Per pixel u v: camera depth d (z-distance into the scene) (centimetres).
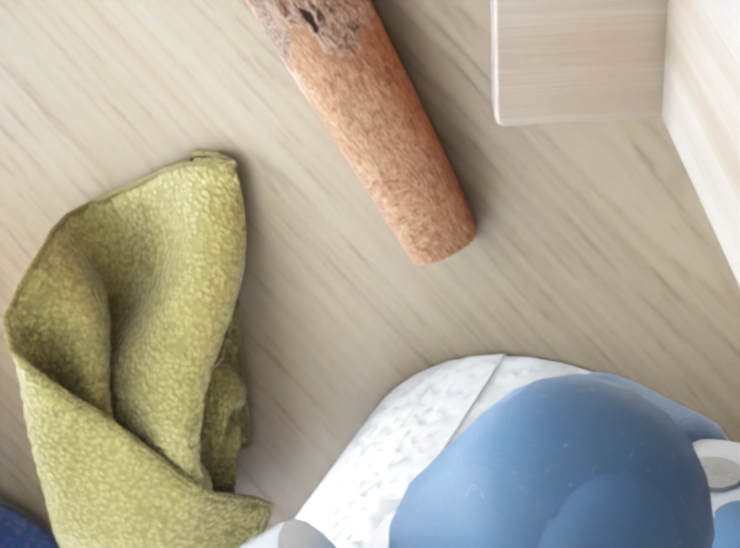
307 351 37.7
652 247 31.2
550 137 30.9
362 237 34.8
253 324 38.0
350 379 37.5
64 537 37.7
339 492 31.8
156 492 36.2
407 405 34.3
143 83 35.4
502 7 24.6
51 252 36.3
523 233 32.6
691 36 22.8
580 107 25.6
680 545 9.5
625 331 32.7
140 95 35.6
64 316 36.3
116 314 38.4
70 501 36.6
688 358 32.3
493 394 33.1
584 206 31.5
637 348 32.8
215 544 38.0
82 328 36.3
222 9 33.1
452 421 32.4
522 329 34.0
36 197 39.3
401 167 30.9
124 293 38.4
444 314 34.9
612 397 10.0
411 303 35.2
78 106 36.8
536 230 32.4
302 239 35.7
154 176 36.5
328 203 34.7
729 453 14.9
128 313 38.0
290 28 30.0
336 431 38.7
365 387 37.4
